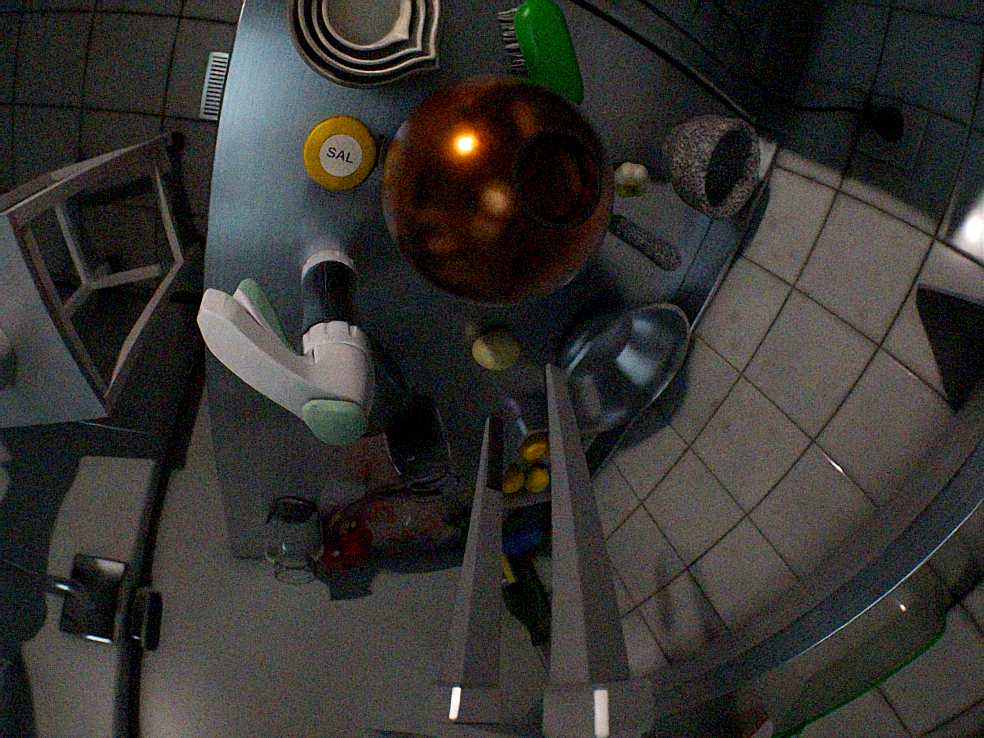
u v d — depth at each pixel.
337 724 0.420
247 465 0.522
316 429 0.231
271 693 0.433
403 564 0.771
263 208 0.362
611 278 0.544
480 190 0.243
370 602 0.666
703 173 0.384
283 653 0.510
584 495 0.093
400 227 0.288
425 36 0.264
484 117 0.243
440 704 0.074
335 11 0.250
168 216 0.902
